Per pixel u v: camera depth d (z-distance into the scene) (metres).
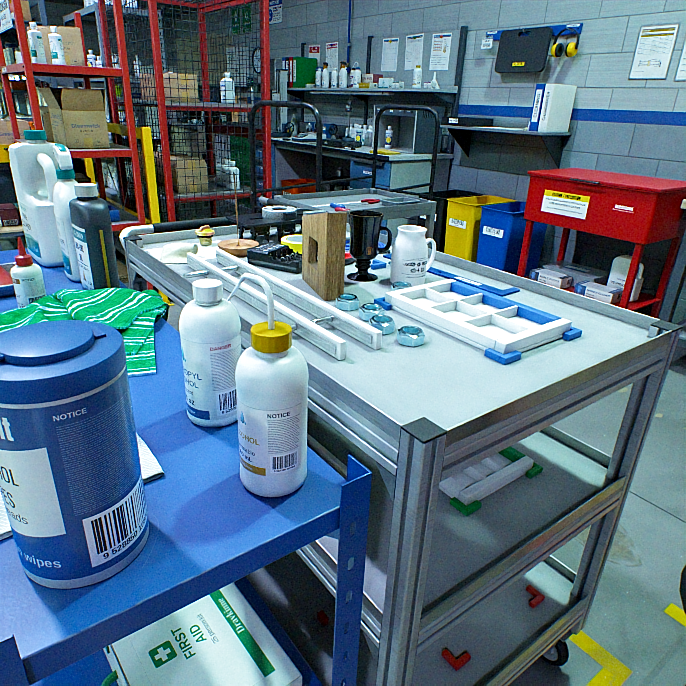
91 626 0.413
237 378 0.513
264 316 1.015
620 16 3.376
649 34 3.265
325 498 0.555
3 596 0.434
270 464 0.532
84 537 0.425
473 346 0.922
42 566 0.431
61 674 0.762
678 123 3.249
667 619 1.488
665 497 1.963
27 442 0.379
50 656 0.400
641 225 2.933
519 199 4.240
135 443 0.453
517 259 3.962
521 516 1.004
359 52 5.277
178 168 3.317
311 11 5.775
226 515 0.528
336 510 0.543
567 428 2.366
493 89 4.211
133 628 0.439
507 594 1.254
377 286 1.206
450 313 1.043
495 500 1.043
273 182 5.796
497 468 1.103
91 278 1.046
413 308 1.024
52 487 0.398
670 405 2.586
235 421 0.681
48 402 0.370
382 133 4.857
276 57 6.488
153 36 2.967
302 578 1.275
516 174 4.212
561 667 1.349
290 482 0.549
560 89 3.569
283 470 0.538
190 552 0.483
